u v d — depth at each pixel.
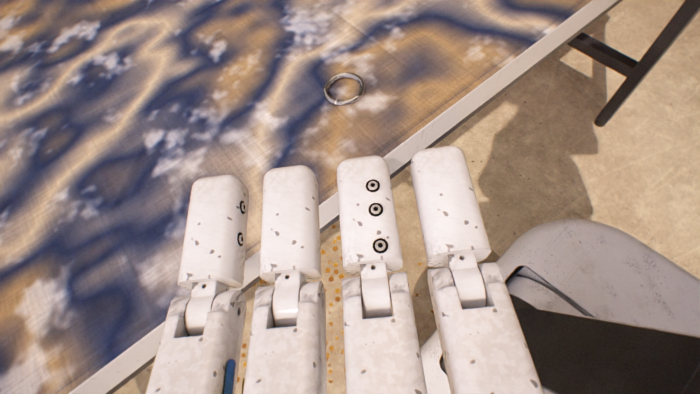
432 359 0.499
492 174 1.038
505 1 0.316
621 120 1.068
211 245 0.086
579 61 1.190
